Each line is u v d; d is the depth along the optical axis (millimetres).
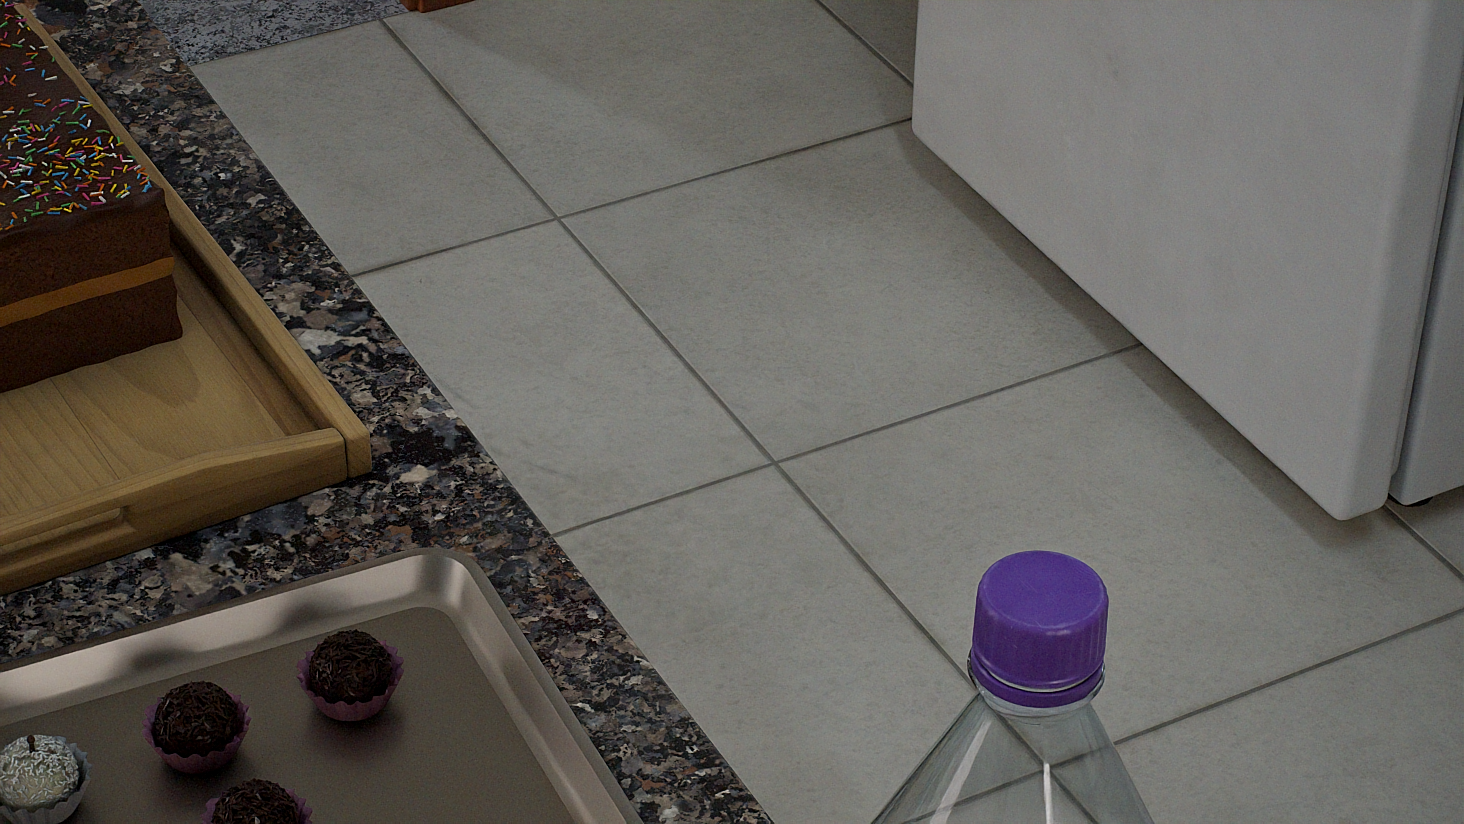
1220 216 2403
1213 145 2384
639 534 2428
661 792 1127
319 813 1114
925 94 2774
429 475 1274
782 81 2977
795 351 2625
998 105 2663
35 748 1101
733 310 2672
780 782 2209
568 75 2980
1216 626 2349
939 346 2634
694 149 2878
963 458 2510
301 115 2917
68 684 1159
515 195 2812
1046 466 2503
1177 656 2322
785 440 2527
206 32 3037
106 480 1254
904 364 2612
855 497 2468
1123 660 2317
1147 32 2422
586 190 2820
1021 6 2582
